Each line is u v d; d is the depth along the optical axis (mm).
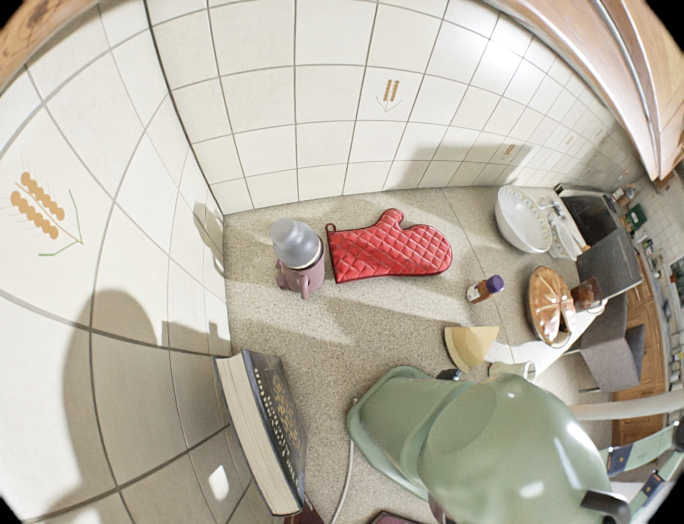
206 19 150
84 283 96
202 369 257
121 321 130
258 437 157
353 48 245
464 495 71
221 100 273
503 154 526
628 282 327
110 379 98
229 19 163
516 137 460
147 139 186
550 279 467
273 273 476
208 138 327
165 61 178
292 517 200
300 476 180
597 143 466
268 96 294
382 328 448
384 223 521
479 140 467
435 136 443
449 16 189
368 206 572
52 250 68
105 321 111
